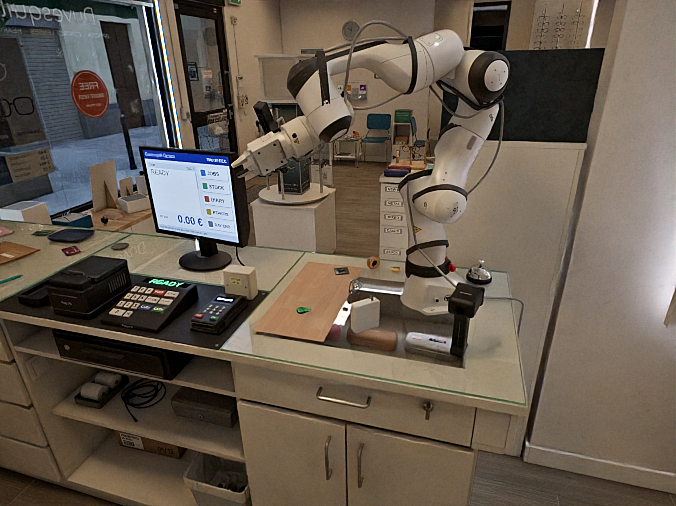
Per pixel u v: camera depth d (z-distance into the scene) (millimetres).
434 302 1257
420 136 7131
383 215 2967
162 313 1239
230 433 1484
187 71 4941
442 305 1266
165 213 1588
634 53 1202
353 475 1180
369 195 5608
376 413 1066
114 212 3581
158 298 1289
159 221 1619
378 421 1075
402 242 3006
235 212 1441
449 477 1081
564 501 1688
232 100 5809
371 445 1115
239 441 1451
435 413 1013
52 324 1278
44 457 1642
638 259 1412
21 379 1499
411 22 6508
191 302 1334
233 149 6082
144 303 1281
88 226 3340
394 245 3032
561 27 5927
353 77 7067
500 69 984
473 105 1070
